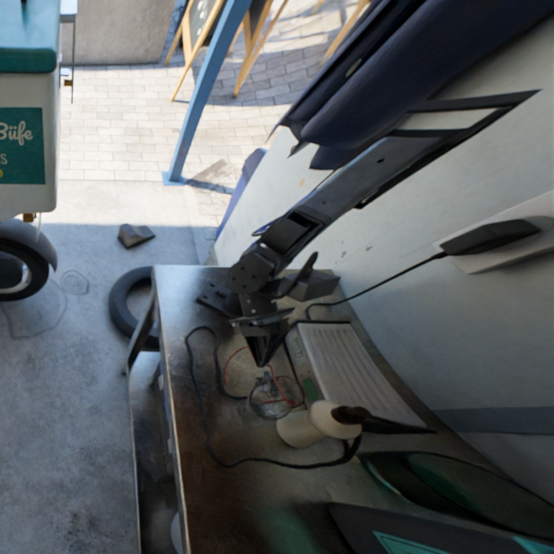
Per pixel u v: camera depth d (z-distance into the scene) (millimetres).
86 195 2162
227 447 735
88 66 2946
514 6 777
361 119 853
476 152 792
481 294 741
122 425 1475
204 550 646
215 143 2408
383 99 831
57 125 843
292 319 884
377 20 859
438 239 789
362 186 630
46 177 893
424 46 792
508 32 790
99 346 1656
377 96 829
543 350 703
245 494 690
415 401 785
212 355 839
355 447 726
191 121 1865
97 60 2916
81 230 2021
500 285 731
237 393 792
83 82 2827
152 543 1111
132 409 1325
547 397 703
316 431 661
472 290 748
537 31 809
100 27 2759
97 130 2496
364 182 632
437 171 820
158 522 1140
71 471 1390
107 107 2643
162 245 1956
